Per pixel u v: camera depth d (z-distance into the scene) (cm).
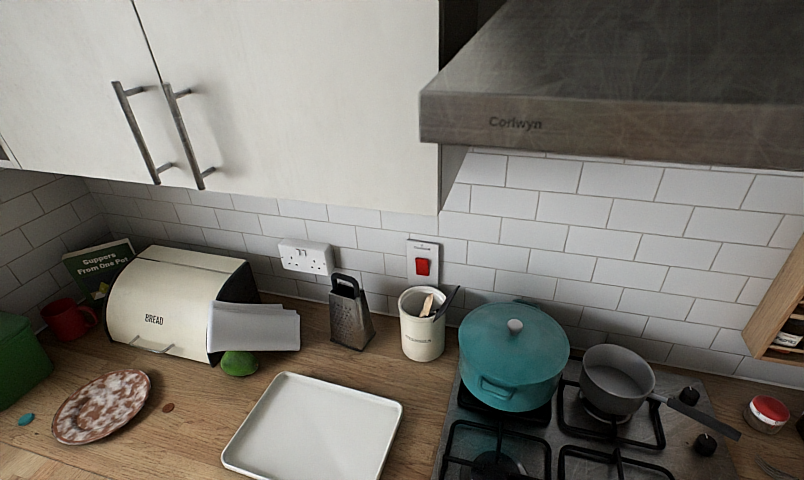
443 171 61.4
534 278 101.2
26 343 101.4
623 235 88.5
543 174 86.1
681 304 93.7
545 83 35.0
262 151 65.0
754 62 31.8
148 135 69.9
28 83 71.0
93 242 134.1
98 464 87.9
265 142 63.9
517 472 80.4
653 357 104.3
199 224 124.9
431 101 37.2
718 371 101.0
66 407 98.0
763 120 30.9
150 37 59.4
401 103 54.4
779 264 82.6
